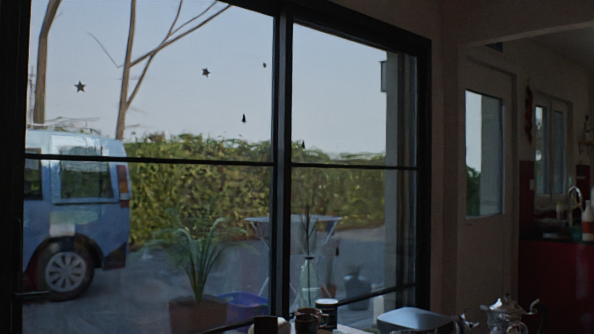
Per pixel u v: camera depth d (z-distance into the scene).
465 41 2.964
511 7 2.767
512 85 3.867
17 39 1.392
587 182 5.135
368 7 2.548
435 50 3.003
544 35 3.969
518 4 2.739
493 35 2.840
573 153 4.832
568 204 4.408
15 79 1.388
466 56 3.291
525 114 3.960
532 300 3.737
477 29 2.911
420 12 2.894
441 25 3.060
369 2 2.554
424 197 2.899
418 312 2.439
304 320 1.701
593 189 4.769
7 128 1.372
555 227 3.722
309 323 1.627
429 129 2.917
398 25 2.733
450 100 3.024
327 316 1.780
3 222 1.361
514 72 3.805
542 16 2.643
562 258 3.596
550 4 2.614
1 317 1.351
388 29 2.646
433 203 2.954
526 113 3.949
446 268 3.005
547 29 2.641
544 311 1.329
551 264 3.650
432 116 2.965
